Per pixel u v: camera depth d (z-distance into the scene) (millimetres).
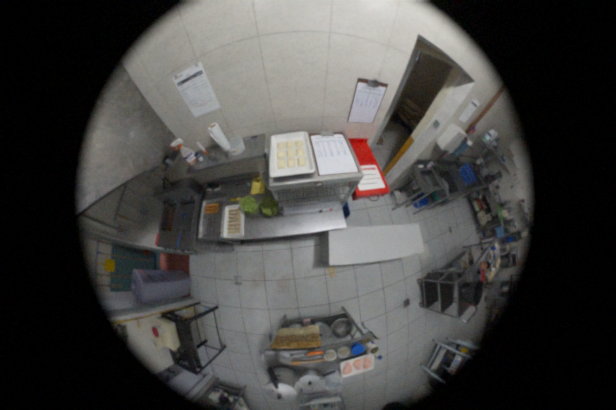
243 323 1305
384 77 485
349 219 1969
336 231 1155
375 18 193
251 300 1475
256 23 224
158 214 1107
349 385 739
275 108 668
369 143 1029
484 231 1459
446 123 703
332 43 345
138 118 275
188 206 1110
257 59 385
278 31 278
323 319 1213
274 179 617
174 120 506
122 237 510
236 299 1464
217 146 799
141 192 846
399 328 1161
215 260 1695
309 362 560
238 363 942
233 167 1094
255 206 961
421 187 1322
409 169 1507
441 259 1552
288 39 320
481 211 1505
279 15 209
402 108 2859
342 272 1649
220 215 1099
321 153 677
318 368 534
